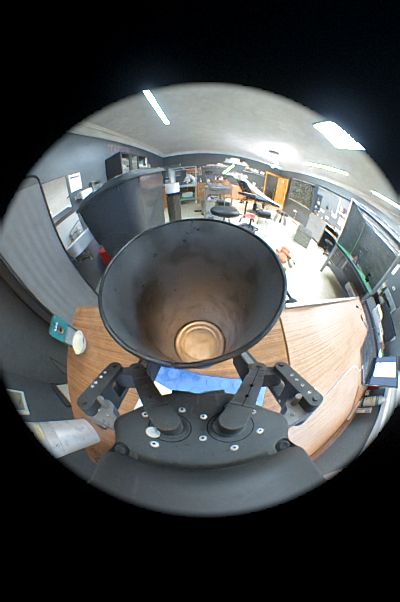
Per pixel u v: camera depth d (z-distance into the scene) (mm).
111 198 352
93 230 521
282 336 229
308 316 252
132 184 339
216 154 2072
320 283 1367
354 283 1040
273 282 62
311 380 157
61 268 354
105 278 52
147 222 678
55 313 306
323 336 215
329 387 122
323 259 1840
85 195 381
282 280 51
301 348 208
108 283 55
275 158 1208
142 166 1036
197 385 180
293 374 57
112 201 376
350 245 800
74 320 229
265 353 212
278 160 1273
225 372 196
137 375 62
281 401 50
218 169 2862
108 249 773
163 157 1949
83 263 897
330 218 1435
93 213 385
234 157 2146
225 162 2456
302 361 190
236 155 2009
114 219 511
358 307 247
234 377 190
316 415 82
